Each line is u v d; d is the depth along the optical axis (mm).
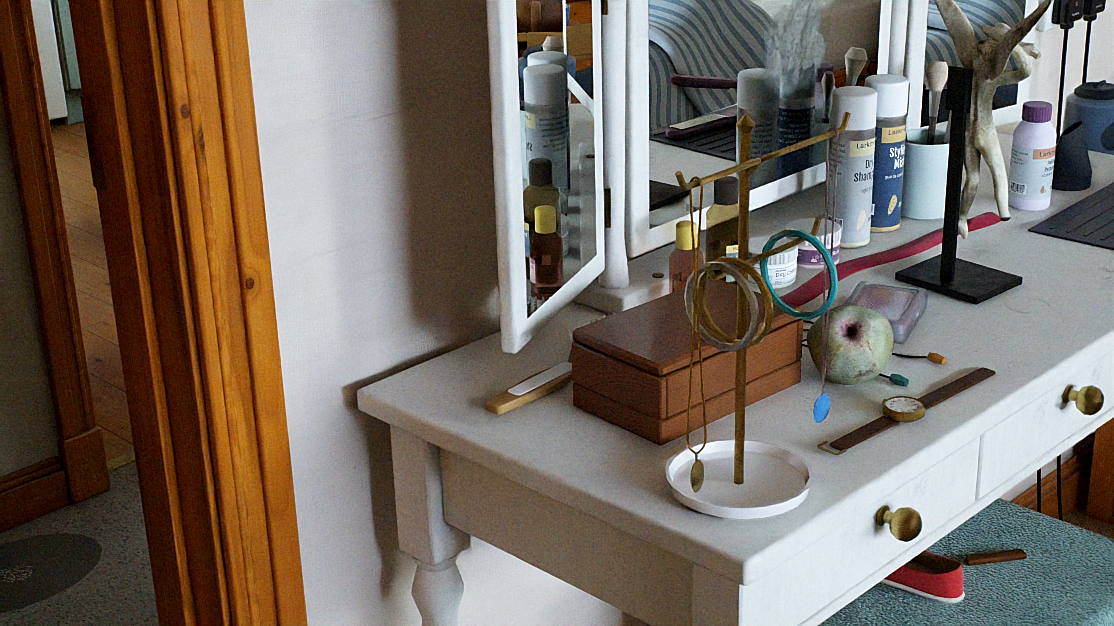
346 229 1409
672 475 1255
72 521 2761
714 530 1189
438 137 1461
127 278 1337
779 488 1235
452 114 1466
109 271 1380
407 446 1440
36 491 2759
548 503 1346
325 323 1419
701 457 1285
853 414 1365
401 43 1401
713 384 1341
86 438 2799
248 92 1273
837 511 1220
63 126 5157
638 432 1333
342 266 1416
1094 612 1627
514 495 1376
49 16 4981
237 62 1258
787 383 1411
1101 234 1757
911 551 1405
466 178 1500
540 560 1377
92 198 4447
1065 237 1752
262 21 1289
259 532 1408
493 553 1667
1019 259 1700
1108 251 1716
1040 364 1450
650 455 1303
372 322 1460
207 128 1262
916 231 1790
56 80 5052
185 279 1299
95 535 2715
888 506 1345
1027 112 1812
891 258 1707
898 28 1844
